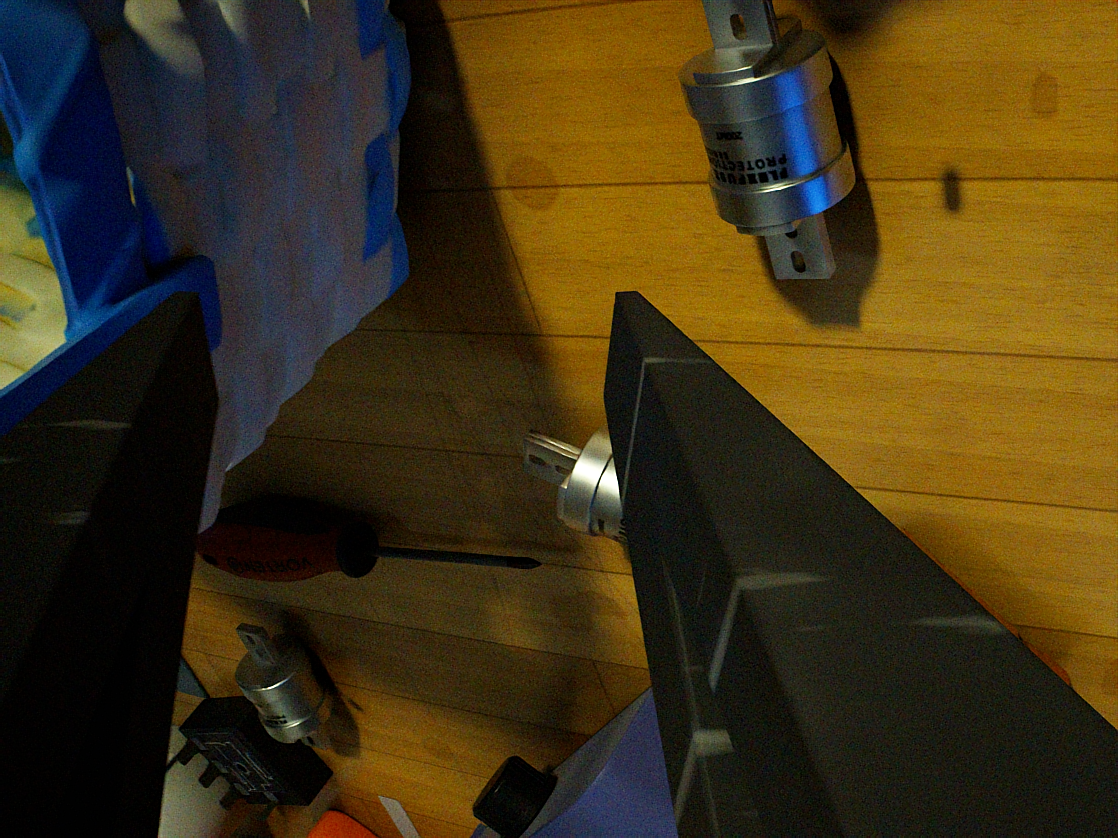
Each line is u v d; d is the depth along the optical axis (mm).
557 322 325
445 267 327
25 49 165
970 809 56
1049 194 250
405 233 325
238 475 430
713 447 74
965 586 319
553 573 395
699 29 256
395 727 505
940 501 314
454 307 336
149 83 192
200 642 527
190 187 210
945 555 326
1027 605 326
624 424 88
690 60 245
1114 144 238
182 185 208
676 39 259
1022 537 312
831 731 58
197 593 499
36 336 303
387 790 547
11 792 53
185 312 78
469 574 414
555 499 371
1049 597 321
